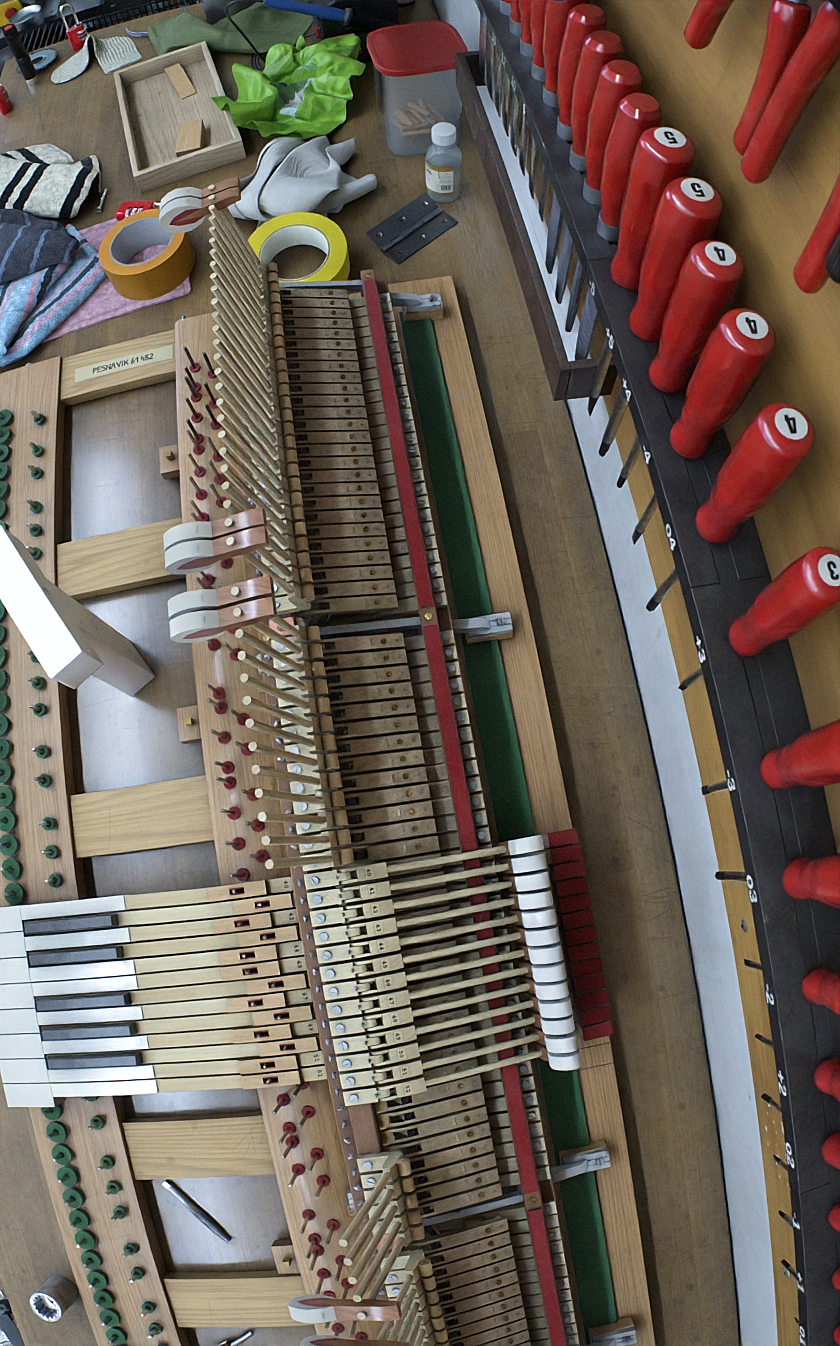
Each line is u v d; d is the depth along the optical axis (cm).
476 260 86.1
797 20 20.2
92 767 72.9
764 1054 47.7
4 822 68.8
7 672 72.6
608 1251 59.7
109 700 74.4
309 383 68.7
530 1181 54.4
